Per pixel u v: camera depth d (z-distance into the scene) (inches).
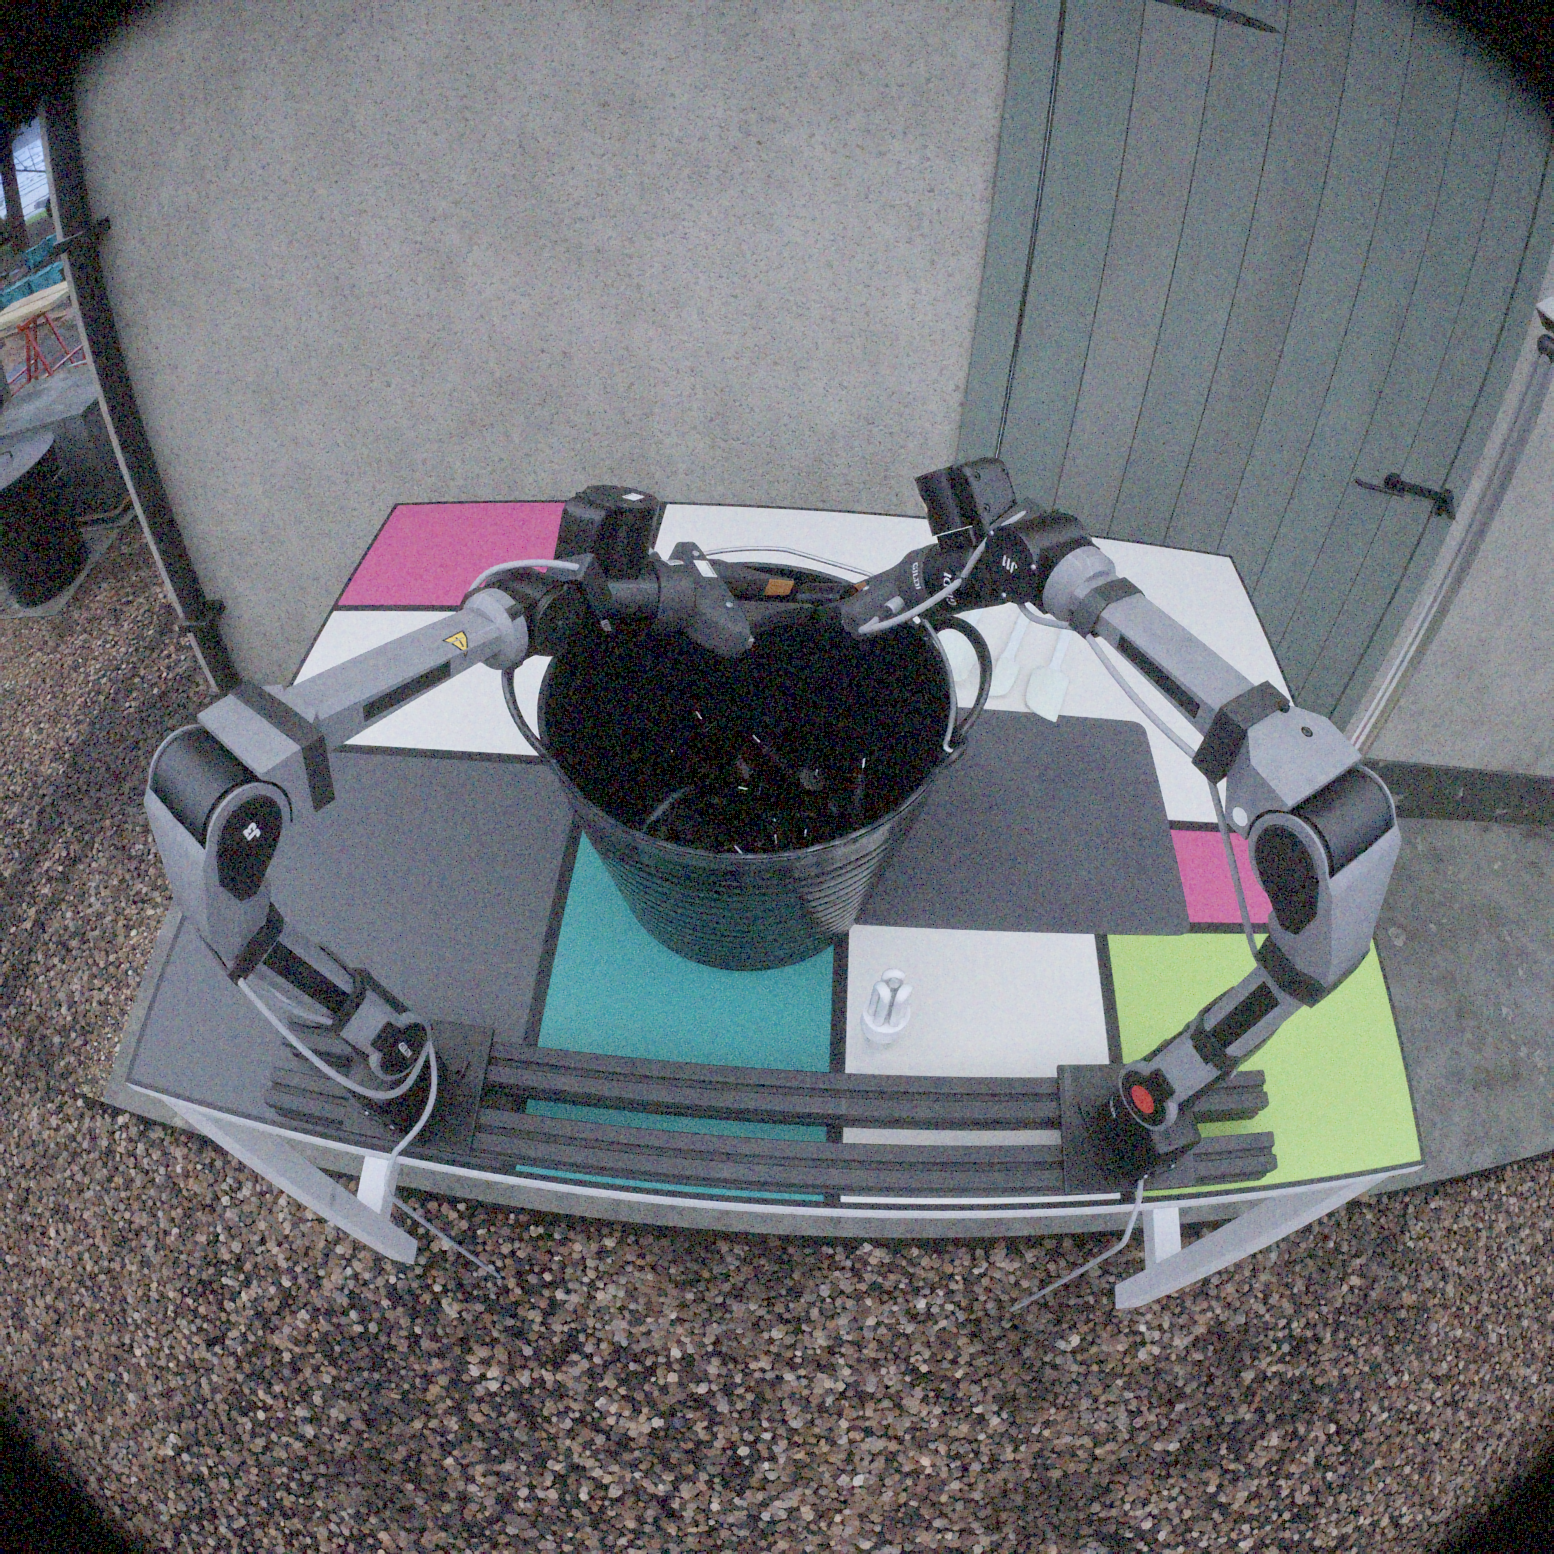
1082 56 38.48
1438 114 34.78
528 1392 52.22
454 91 41.41
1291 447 57.55
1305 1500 44.32
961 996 35.82
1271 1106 32.45
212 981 34.03
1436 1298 54.19
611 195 48.00
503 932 36.81
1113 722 45.64
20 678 95.87
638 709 38.29
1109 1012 35.39
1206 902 38.88
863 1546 45.61
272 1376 49.44
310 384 57.42
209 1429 45.10
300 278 50.63
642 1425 51.34
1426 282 44.99
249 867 17.93
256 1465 44.05
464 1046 31.55
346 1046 31.30
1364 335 49.47
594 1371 53.94
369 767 42.10
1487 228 40.09
